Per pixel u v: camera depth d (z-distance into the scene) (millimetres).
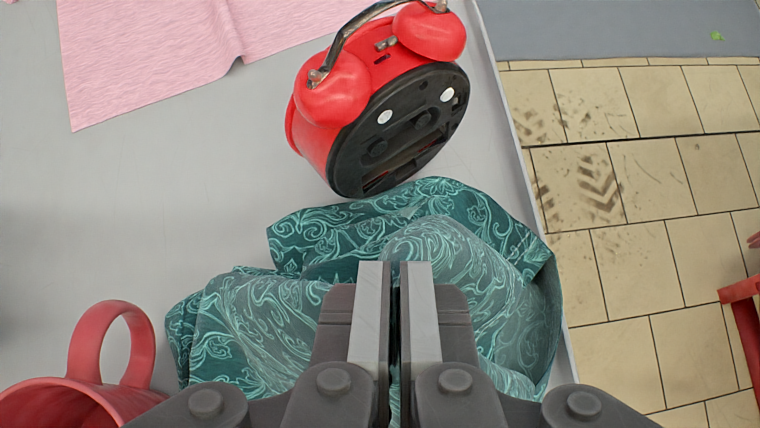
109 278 304
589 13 1475
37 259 306
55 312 296
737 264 1237
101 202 320
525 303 297
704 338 1172
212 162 331
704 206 1288
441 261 156
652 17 1484
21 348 287
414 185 315
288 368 209
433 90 261
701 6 1515
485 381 81
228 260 311
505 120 331
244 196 325
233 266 310
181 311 278
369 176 302
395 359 118
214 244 314
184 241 314
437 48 240
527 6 1473
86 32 362
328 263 264
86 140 334
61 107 342
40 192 321
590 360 1152
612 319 1185
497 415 74
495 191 331
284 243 300
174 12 369
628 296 1204
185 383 267
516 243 291
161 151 333
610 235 1254
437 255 150
